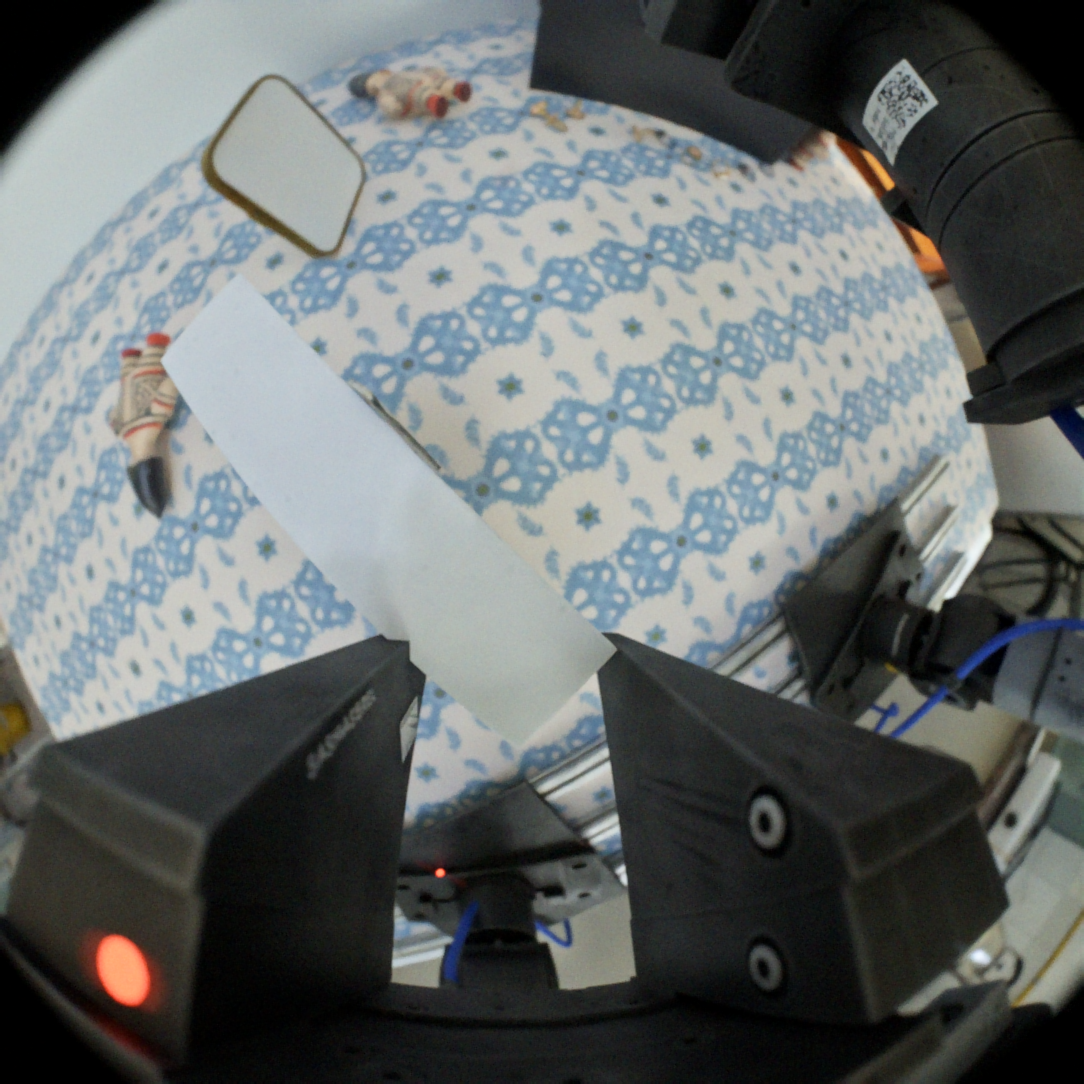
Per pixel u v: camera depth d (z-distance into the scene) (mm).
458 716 280
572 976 579
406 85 177
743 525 300
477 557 86
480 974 155
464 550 85
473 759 286
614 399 275
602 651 91
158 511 211
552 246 255
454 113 222
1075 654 99
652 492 286
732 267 278
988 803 357
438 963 727
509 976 156
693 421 285
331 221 208
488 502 269
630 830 69
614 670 94
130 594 225
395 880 59
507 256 251
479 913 221
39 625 197
